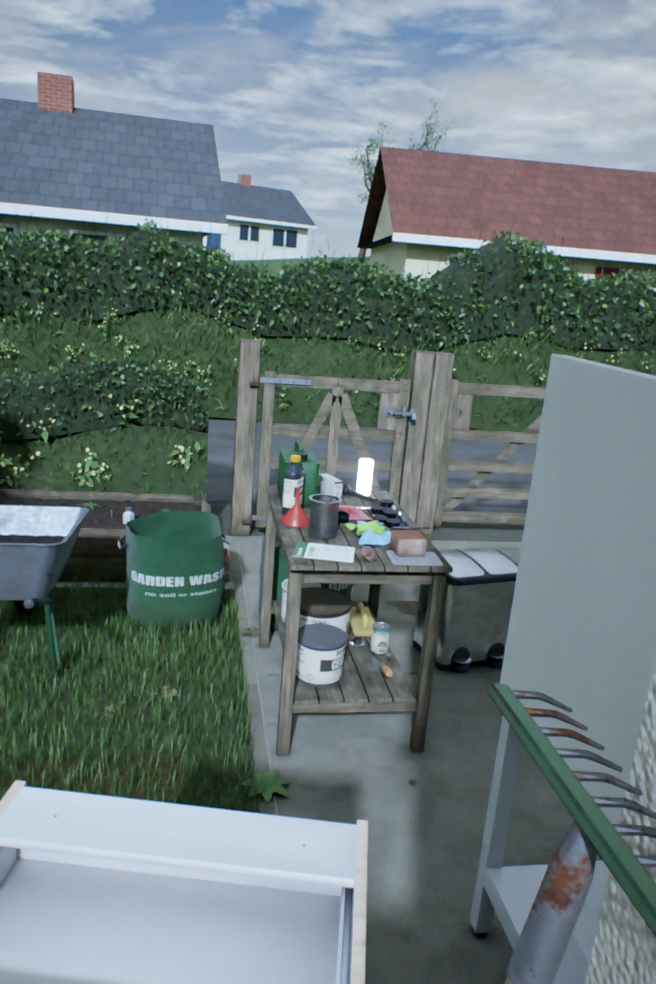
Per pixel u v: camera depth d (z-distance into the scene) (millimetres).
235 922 1161
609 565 1425
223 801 2505
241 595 4126
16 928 1120
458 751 2888
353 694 2793
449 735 2987
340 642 2817
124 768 2603
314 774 2685
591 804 476
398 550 2672
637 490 1344
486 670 3526
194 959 1093
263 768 2694
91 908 1165
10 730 2787
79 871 1234
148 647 3476
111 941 1111
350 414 4926
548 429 1689
